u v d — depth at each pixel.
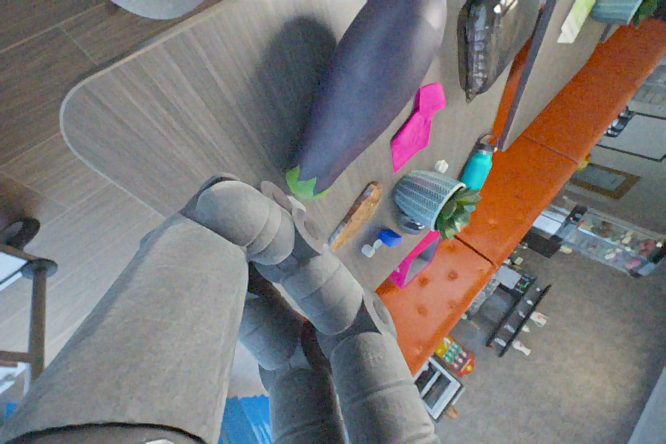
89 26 0.646
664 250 2.167
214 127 0.267
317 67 0.311
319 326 0.088
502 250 1.582
